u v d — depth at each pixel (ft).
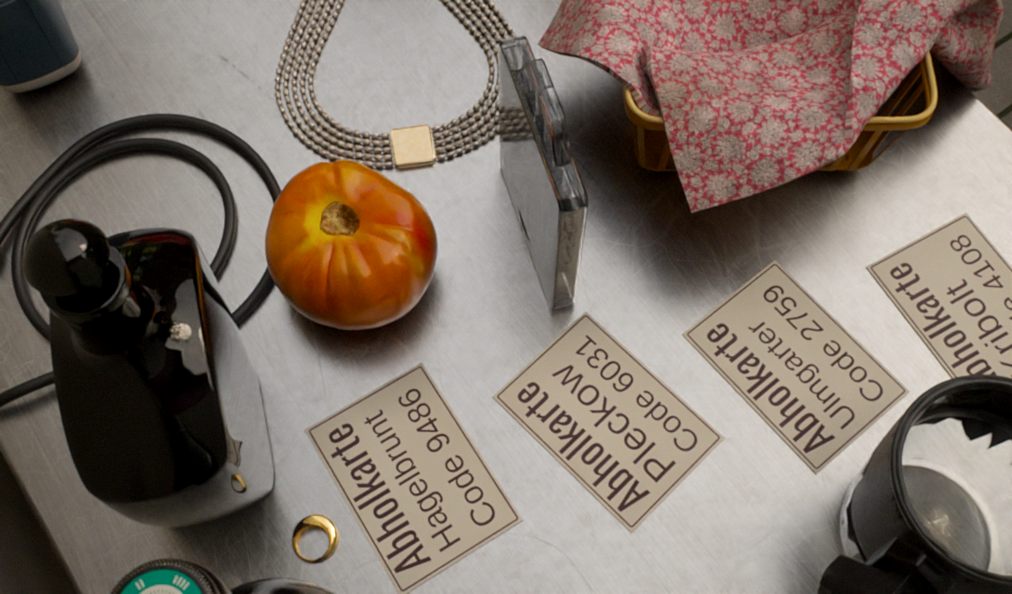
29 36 2.158
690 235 2.164
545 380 2.034
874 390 2.027
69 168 2.199
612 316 2.091
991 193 2.205
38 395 2.023
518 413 2.007
